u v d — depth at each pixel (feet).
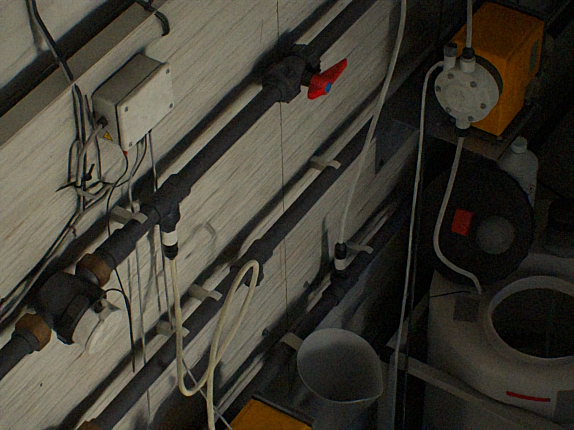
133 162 7.720
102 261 7.403
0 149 6.696
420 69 10.129
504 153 10.667
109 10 7.497
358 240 10.782
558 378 10.175
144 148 7.762
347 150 9.573
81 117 7.092
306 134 9.375
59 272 7.285
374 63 9.862
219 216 8.776
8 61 6.943
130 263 8.084
